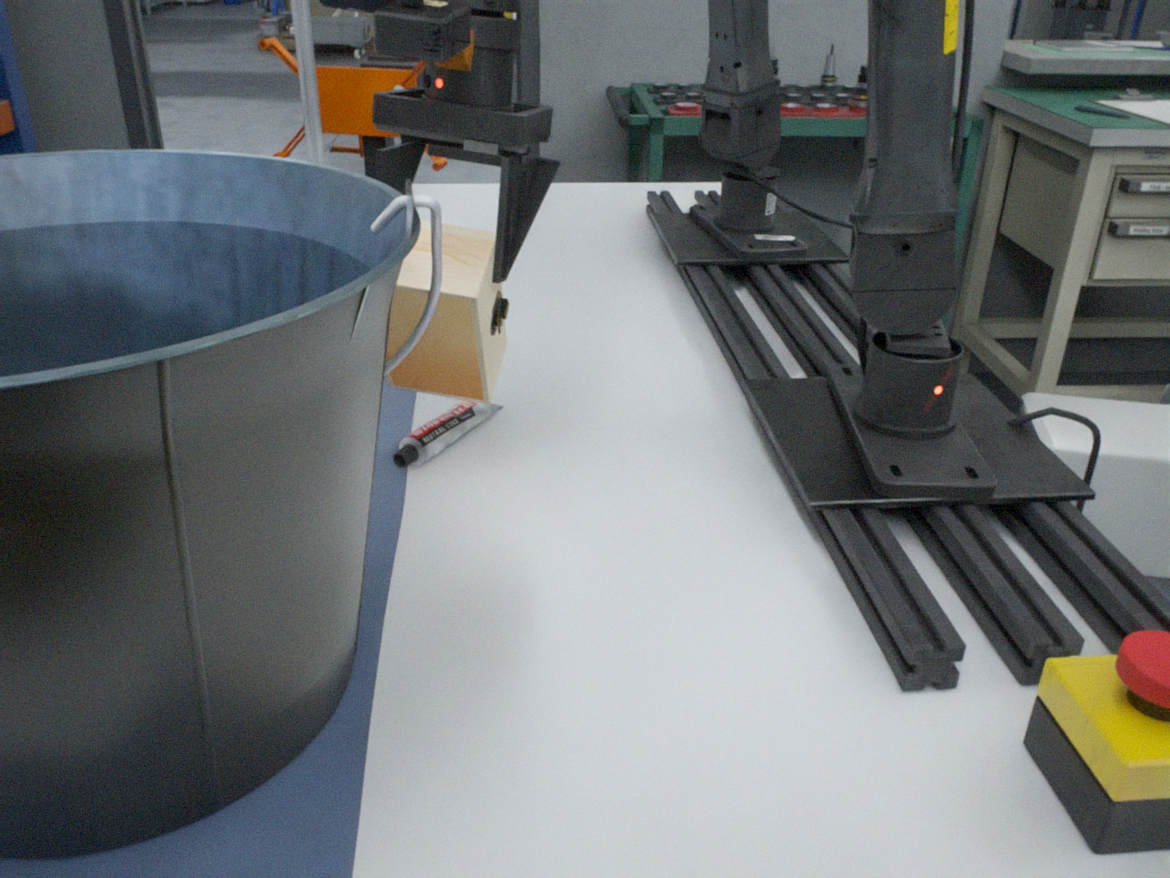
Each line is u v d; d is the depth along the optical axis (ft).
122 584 1.168
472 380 2.327
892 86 1.953
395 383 2.406
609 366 2.958
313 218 1.751
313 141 4.577
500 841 1.448
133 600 1.189
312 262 1.767
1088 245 7.856
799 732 1.651
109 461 1.074
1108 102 8.275
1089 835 1.451
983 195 9.343
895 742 1.635
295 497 1.301
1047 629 1.768
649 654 1.817
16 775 1.286
